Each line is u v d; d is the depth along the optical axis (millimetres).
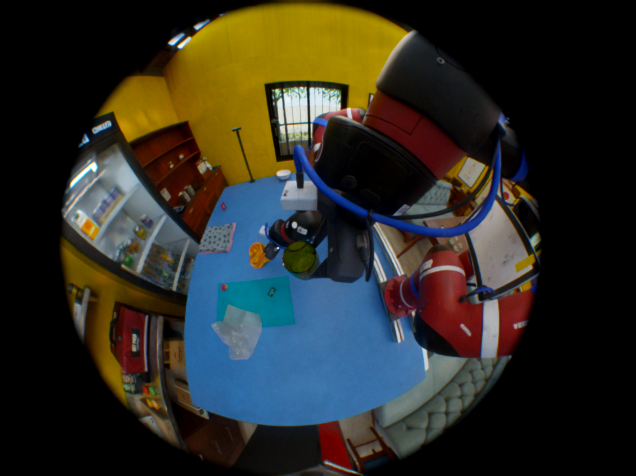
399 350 341
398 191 67
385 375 284
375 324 439
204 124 992
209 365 329
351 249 117
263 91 852
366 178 73
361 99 974
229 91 726
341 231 125
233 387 280
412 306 341
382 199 77
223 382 288
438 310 132
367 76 628
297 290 564
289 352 403
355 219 117
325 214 133
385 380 268
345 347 400
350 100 1013
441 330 103
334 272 125
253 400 251
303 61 527
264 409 224
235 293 556
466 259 143
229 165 1683
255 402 245
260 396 269
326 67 600
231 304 523
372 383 275
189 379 247
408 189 62
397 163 54
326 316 488
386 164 59
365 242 112
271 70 606
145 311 372
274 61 495
